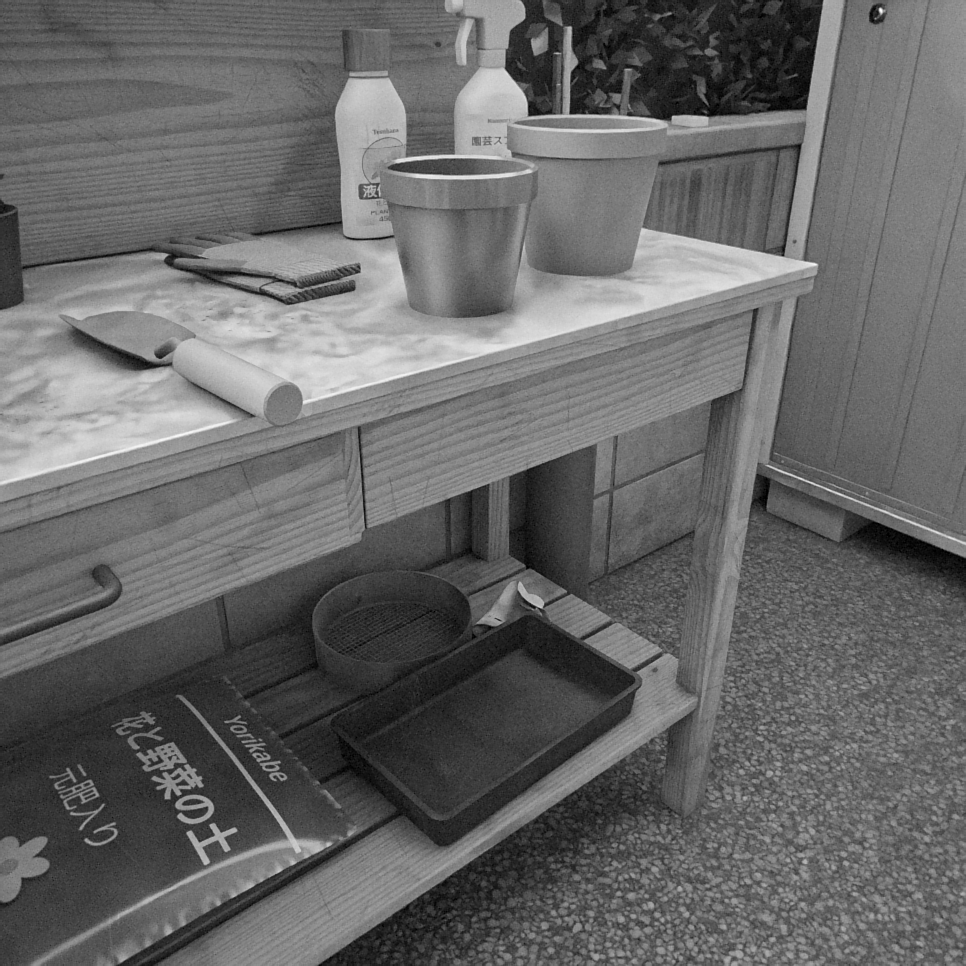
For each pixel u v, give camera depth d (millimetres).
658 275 888
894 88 1561
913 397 1699
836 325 1777
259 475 601
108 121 908
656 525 1882
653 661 1255
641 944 1098
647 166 844
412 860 941
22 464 503
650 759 1375
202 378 583
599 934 1110
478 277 738
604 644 1271
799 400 1893
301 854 889
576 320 752
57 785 909
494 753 1074
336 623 1310
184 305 790
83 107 889
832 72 1631
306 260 851
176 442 540
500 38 1038
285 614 1325
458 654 1167
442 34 1115
